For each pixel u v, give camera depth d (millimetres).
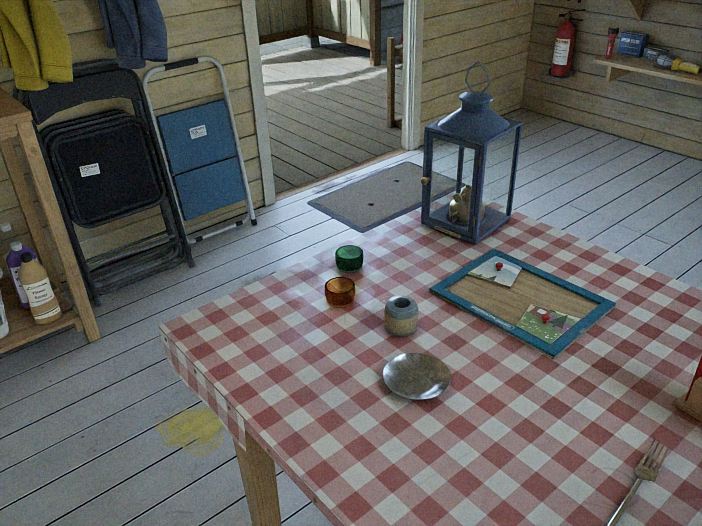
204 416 1981
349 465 885
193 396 2059
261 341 1120
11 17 1929
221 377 1045
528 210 3054
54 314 2215
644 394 982
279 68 5287
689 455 881
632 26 3492
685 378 1009
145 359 2221
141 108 2464
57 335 2352
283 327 1152
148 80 2534
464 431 931
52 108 2222
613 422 936
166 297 2536
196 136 2698
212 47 2653
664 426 927
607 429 925
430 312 1176
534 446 903
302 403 989
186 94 2664
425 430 935
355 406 980
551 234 1401
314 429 943
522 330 1108
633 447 896
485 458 888
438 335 1119
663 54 3343
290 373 1048
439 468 876
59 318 2241
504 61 3954
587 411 956
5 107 1868
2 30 1978
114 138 2400
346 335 1127
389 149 3747
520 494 836
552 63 3842
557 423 938
